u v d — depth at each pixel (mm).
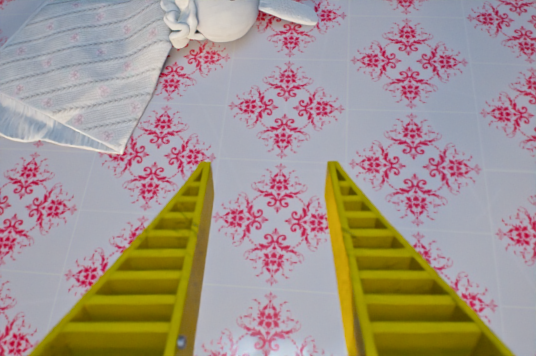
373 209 150
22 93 431
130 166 400
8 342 343
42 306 353
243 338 333
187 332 124
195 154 400
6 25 484
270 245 360
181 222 149
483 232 353
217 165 394
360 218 147
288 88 423
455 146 386
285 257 356
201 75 437
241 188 383
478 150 383
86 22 460
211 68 439
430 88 412
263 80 429
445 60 424
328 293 342
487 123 393
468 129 392
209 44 452
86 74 431
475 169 376
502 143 384
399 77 420
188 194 163
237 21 415
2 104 434
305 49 441
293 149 396
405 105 406
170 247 144
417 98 409
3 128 421
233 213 374
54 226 381
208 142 405
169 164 398
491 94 405
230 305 343
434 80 415
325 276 347
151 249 136
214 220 373
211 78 434
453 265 344
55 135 414
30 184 399
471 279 339
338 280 148
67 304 352
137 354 119
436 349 117
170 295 122
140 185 391
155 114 421
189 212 150
